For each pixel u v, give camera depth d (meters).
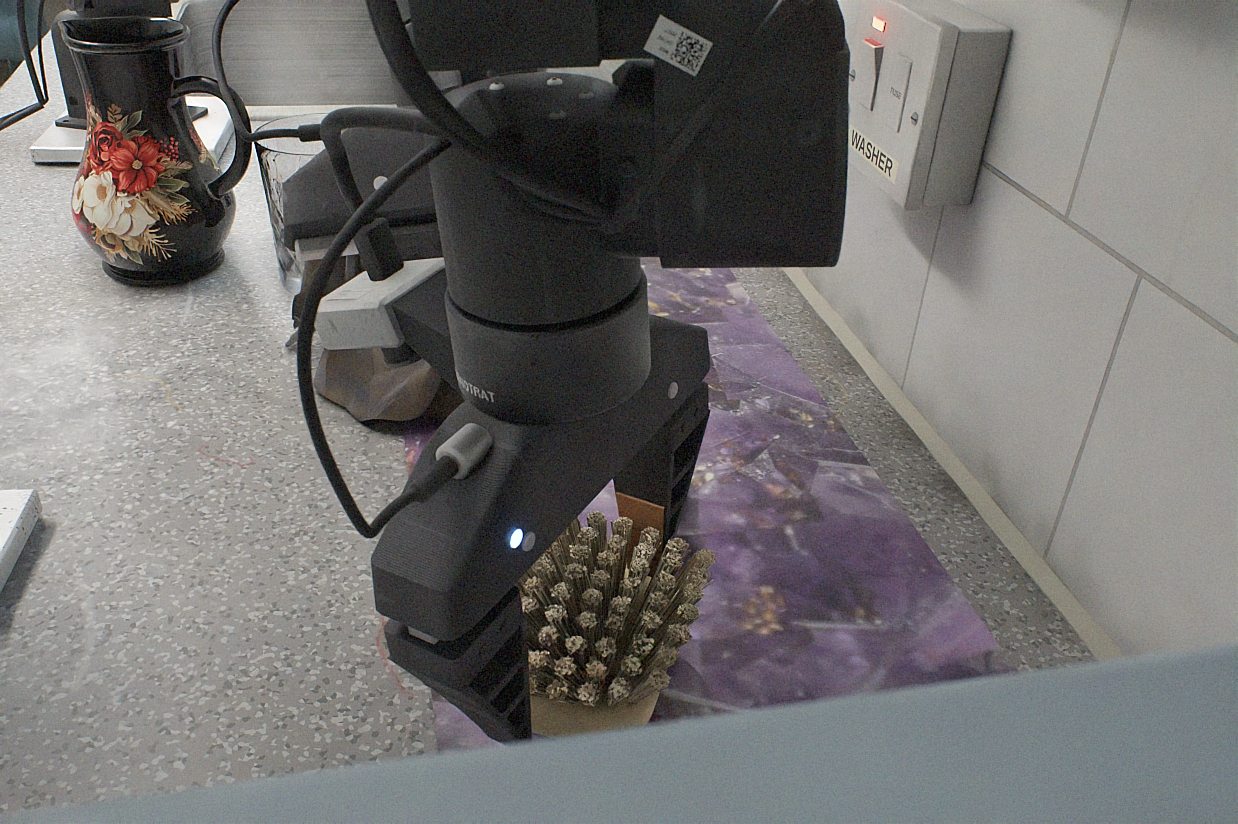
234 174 0.668
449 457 0.298
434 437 0.313
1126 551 0.442
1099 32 0.436
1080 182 0.454
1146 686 0.104
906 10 0.512
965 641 0.458
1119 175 0.430
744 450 0.571
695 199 0.269
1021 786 0.093
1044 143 0.476
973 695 0.101
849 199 0.670
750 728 0.097
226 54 1.406
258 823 0.086
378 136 0.393
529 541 0.314
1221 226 0.381
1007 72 0.499
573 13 0.253
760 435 0.584
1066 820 0.090
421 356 0.345
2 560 0.450
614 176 0.278
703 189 0.268
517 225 0.279
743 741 0.095
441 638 0.298
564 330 0.296
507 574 0.310
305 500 0.517
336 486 0.260
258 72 1.427
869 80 0.550
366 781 0.090
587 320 0.300
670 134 0.265
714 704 0.421
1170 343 0.410
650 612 0.383
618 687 0.359
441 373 0.346
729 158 0.265
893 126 0.529
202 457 0.542
